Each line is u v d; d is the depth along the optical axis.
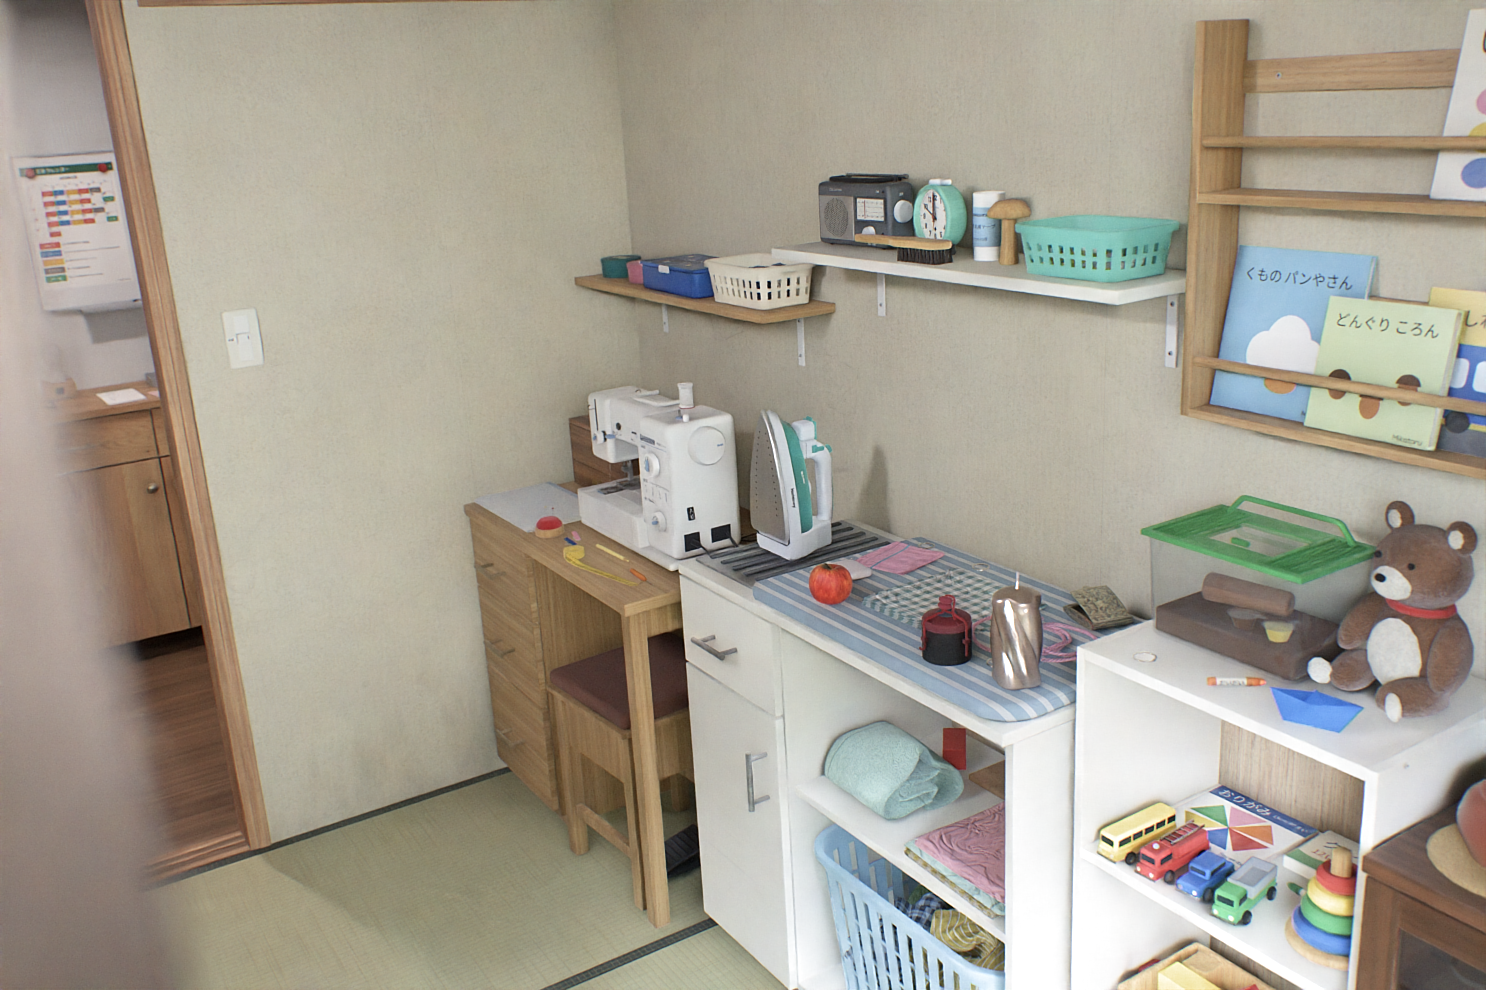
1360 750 1.422
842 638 2.007
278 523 2.893
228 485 2.819
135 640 4.069
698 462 2.514
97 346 4.172
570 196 3.094
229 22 2.629
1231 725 1.887
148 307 2.684
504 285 3.054
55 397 0.127
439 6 2.841
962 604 2.060
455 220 2.960
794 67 2.505
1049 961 1.876
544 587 2.876
